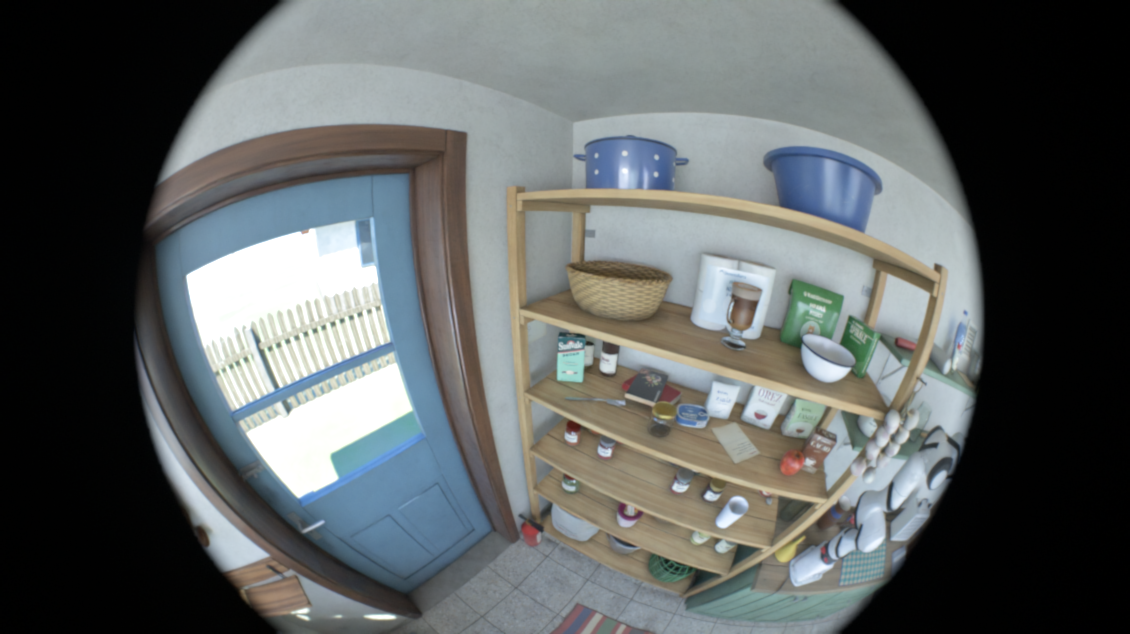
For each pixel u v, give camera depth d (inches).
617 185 20.77
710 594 22.86
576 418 29.30
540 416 43.89
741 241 24.89
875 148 7.88
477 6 6.91
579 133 31.87
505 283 30.11
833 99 6.89
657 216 30.16
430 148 17.45
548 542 49.38
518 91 21.13
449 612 26.95
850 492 17.08
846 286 17.47
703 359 18.95
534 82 19.19
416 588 30.57
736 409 28.52
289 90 5.56
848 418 17.46
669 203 18.76
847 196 9.12
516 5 7.37
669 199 16.55
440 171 19.45
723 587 21.24
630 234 33.12
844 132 10.11
